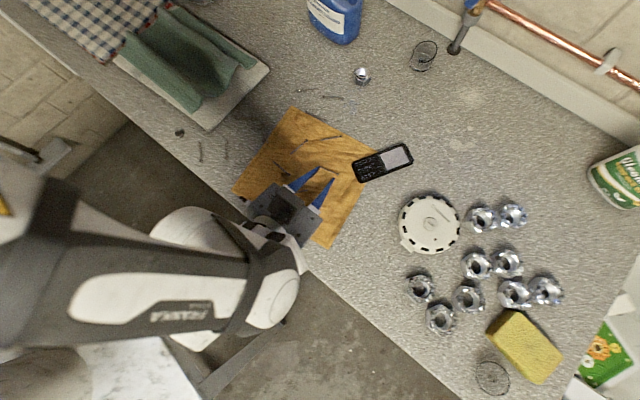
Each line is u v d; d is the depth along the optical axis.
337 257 0.559
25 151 1.337
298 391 1.297
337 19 0.617
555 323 0.522
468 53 0.673
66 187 0.164
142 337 0.185
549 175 0.594
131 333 0.176
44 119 1.317
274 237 0.406
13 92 1.169
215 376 0.578
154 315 0.183
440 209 0.545
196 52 0.654
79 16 0.710
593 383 0.735
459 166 0.602
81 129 1.479
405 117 0.634
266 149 0.619
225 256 0.233
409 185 0.594
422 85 0.654
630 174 0.511
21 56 1.120
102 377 0.505
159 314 0.186
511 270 0.534
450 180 0.595
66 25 0.702
